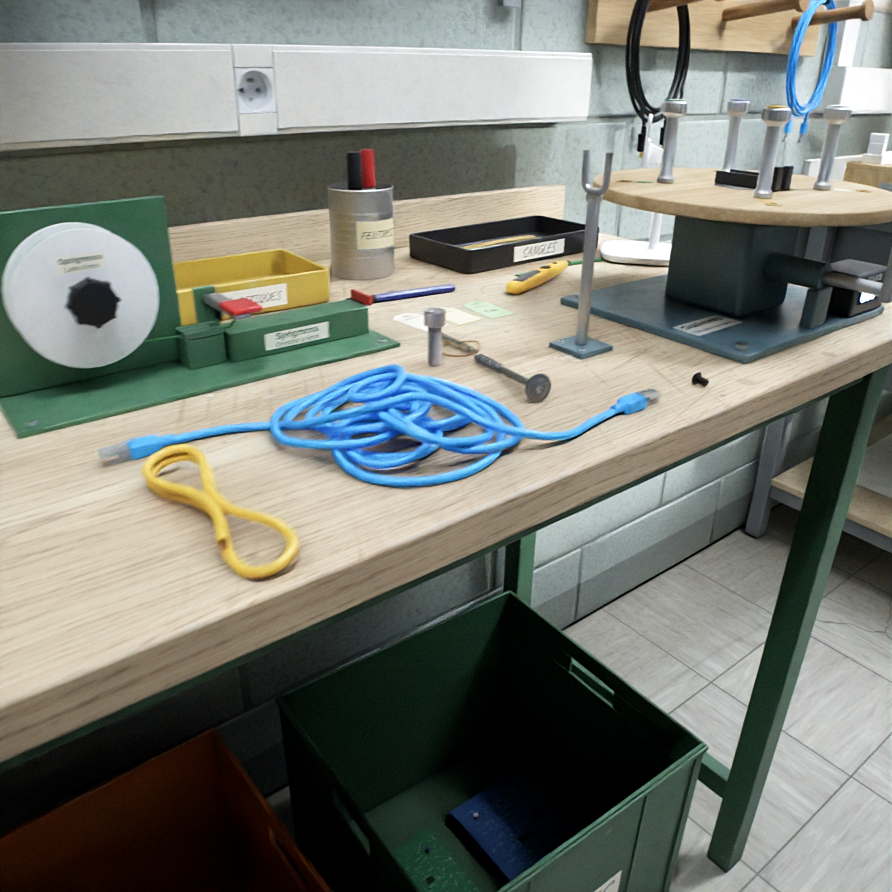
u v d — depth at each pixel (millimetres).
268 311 752
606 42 1115
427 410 487
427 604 1365
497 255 914
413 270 915
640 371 620
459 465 472
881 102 1607
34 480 449
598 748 1166
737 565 1908
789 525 2078
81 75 692
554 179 1180
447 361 636
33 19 697
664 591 1812
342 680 1103
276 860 917
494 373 612
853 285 666
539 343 680
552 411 547
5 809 984
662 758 1048
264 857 962
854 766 1351
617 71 1178
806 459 2179
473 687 1301
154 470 446
